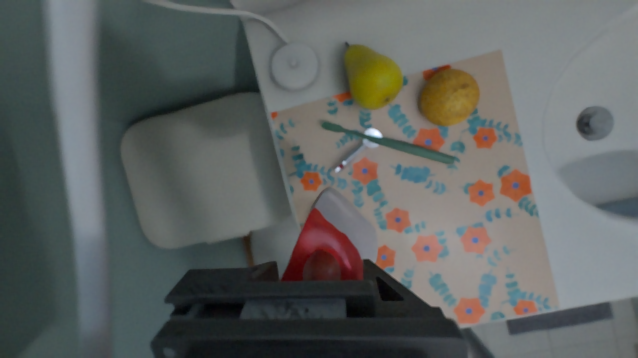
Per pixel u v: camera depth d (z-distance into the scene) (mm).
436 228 325
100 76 401
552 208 315
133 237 589
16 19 260
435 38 313
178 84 497
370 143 313
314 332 74
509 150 314
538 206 316
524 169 314
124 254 556
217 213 574
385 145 305
